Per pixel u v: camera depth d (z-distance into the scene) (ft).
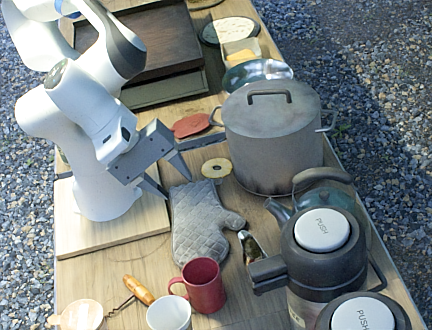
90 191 5.172
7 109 11.780
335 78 10.685
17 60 13.263
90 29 7.309
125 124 3.827
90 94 3.729
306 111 4.910
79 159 4.952
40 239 8.968
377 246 4.688
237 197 5.354
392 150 9.116
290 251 3.442
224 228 5.110
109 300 4.745
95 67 3.912
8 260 8.755
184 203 5.277
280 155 4.891
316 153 5.084
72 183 5.410
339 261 3.340
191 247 4.892
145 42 6.821
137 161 4.000
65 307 4.762
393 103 9.909
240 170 5.188
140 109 6.592
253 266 3.547
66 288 4.907
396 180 8.610
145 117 6.467
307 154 4.988
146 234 5.159
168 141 3.938
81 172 5.050
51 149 10.545
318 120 4.969
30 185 9.896
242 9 7.886
